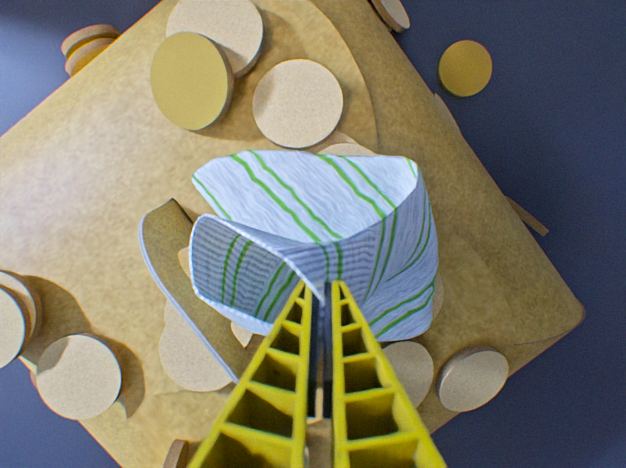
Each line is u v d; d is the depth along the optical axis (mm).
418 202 152
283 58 188
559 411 349
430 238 163
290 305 99
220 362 145
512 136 318
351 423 78
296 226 170
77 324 195
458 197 217
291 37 188
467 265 195
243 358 156
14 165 202
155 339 194
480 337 207
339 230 171
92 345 189
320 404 193
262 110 180
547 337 225
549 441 352
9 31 295
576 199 326
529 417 349
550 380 345
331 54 190
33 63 298
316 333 93
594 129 320
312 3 200
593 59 313
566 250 331
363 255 132
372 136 192
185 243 175
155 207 190
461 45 303
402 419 74
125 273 193
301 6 189
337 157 172
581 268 334
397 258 149
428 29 305
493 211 229
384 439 67
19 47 296
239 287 154
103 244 192
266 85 181
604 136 321
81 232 192
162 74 180
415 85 225
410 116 214
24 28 295
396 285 175
